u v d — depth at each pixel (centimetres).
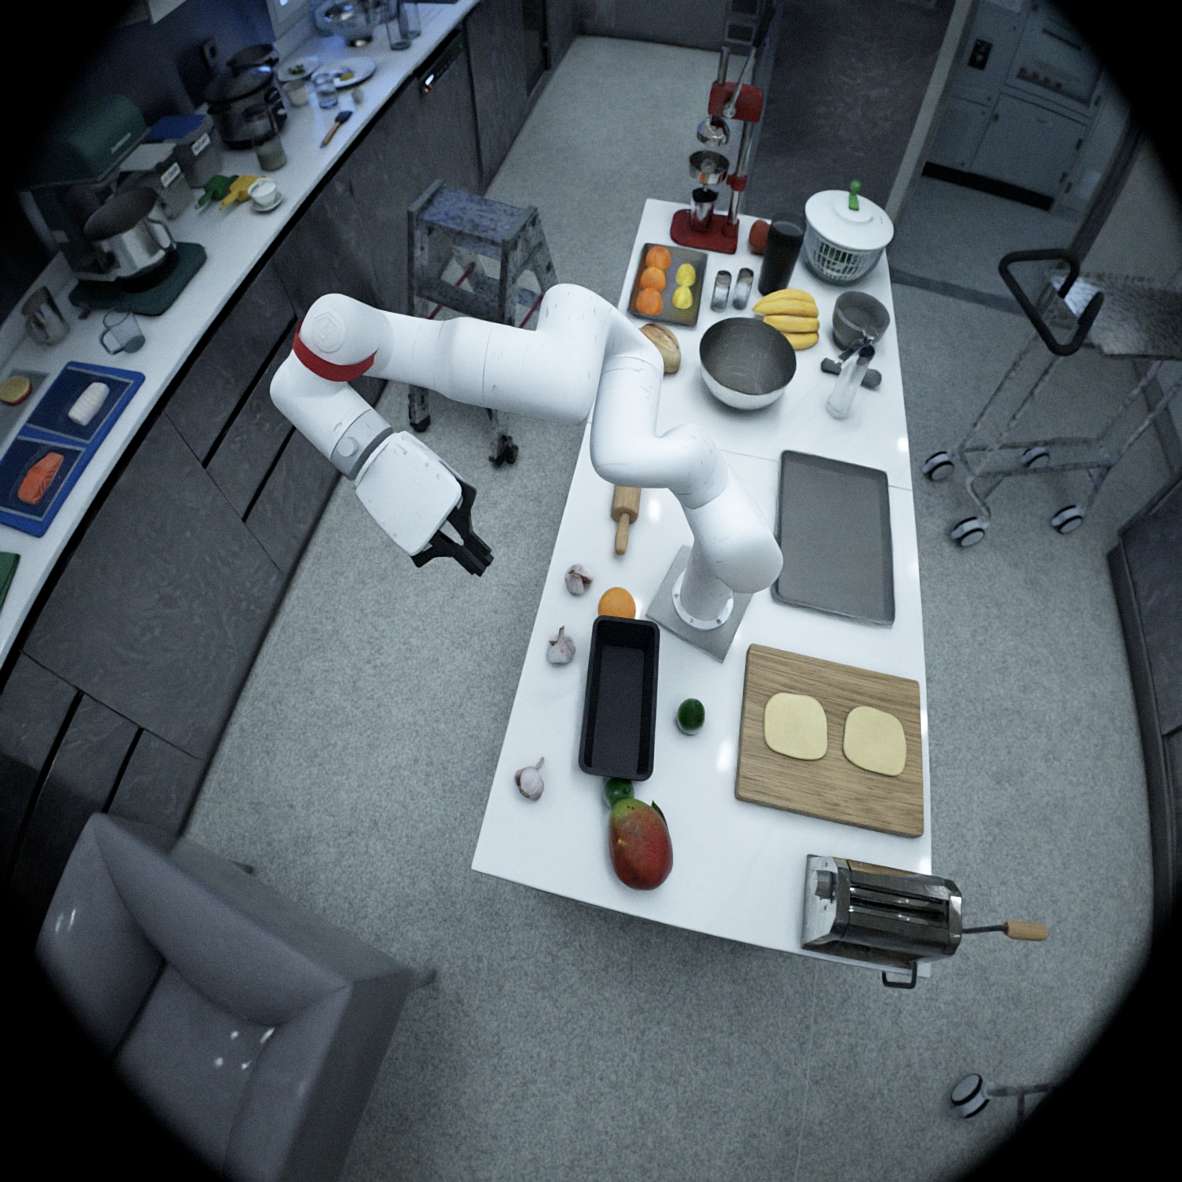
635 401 71.5
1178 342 157.3
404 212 245.6
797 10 223.0
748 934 91.7
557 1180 135.1
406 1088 144.6
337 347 61.2
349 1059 100.9
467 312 209.1
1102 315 159.9
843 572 123.3
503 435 234.2
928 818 99.9
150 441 138.9
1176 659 175.9
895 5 210.8
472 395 64.9
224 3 191.7
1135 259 253.4
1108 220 245.2
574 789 102.3
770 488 133.4
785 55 237.8
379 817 178.5
